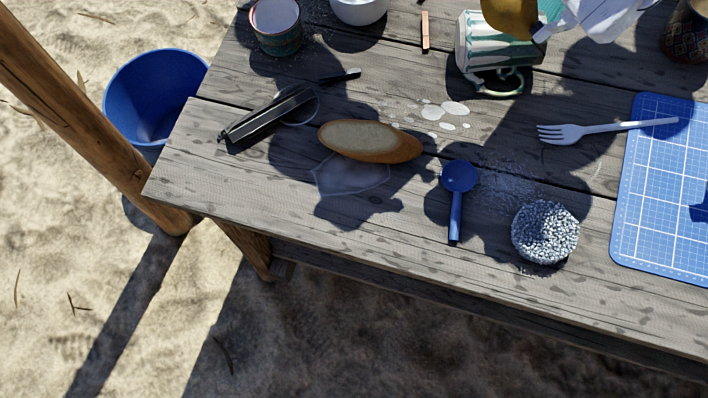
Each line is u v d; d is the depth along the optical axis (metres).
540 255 0.773
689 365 1.134
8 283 1.512
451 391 1.308
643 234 0.799
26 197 1.613
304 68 0.967
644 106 0.877
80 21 1.853
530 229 0.785
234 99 0.956
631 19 0.569
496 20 0.625
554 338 1.183
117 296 1.472
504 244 0.814
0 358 1.433
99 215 1.571
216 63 0.989
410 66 0.949
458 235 0.814
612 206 0.822
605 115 0.881
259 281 1.454
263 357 1.379
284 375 1.358
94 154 1.083
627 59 0.916
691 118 0.862
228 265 1.480
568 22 0.600
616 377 1.287
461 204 0.844
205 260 1.489
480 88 0.901
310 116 0.929
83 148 1.059
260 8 0.952
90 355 1.417
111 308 1.461
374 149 0.849
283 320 1.409
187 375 1.379
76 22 1.853
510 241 0.815
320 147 0.904
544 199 0.836
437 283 0.813
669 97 0.880
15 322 1.468
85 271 1.509
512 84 0.918
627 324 0.756
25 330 1.457
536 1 0.620
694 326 0.748
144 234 1.532
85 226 1.563
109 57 1.784
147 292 1.469
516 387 1.297
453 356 1.337
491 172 0.860
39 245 1.548
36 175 1.641
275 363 1.371
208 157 0.915
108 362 1.406
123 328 1.437
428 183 0.862
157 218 1.399
